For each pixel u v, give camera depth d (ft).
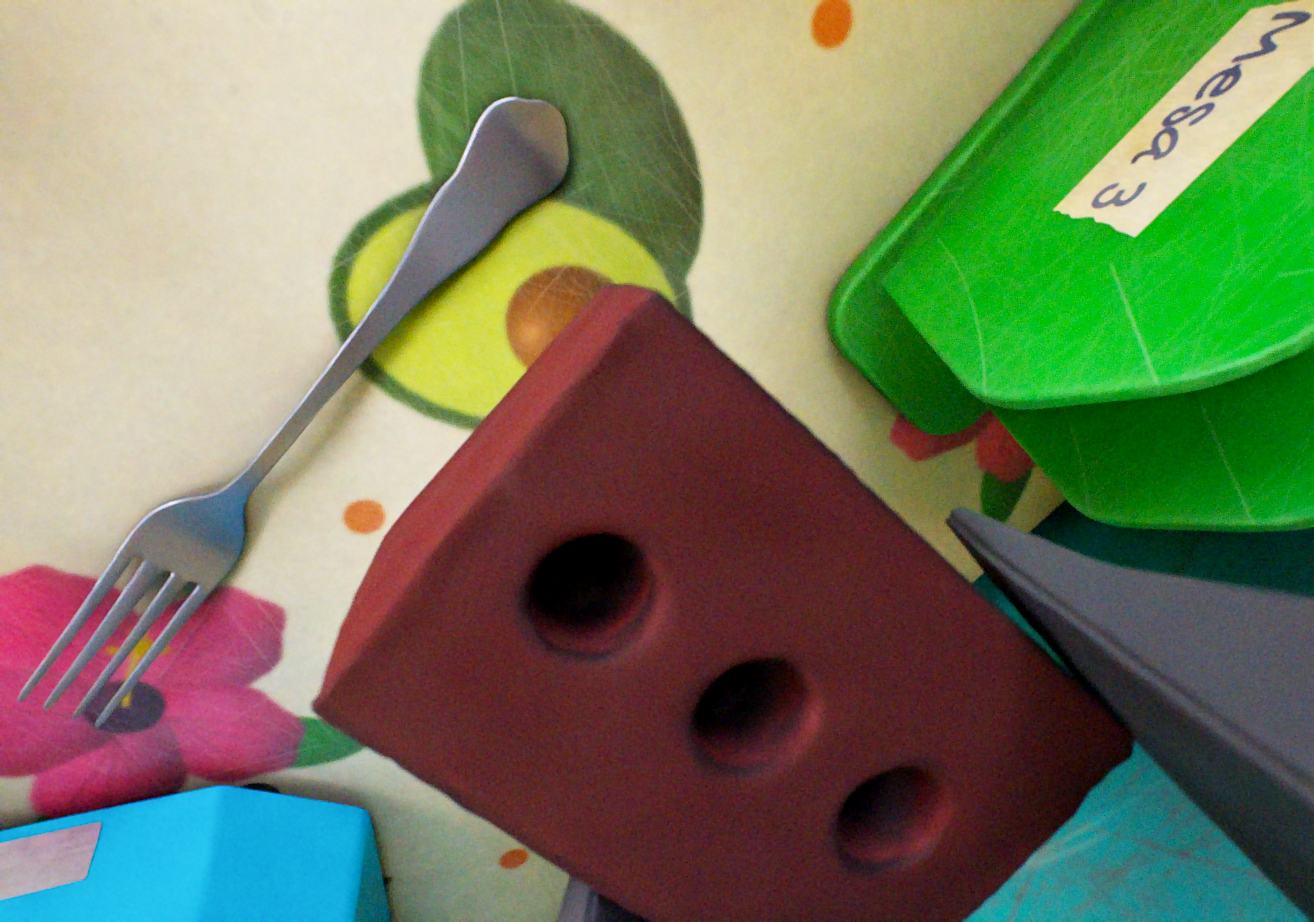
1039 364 0.450
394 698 0.233
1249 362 0.364
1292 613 0.181
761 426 0.228
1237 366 0.367
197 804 0.635
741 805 0.261
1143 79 0.508
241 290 0.496
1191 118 0.461
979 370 0.482
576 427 0.220
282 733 0.665
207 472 0.543
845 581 0.245
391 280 0.509
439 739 0.238
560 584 0.273
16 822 0.628
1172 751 0.235
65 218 0.453
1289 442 0.478
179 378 0.510
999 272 0.514
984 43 0.567
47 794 0.625
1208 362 0.376
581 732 0.245
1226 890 0.617
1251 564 0.741
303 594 0.609
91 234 0.460
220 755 0.656
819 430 0.684
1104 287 0.444
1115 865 0.671
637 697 0.245
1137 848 0.668
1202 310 0.393
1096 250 0.463
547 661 0.237
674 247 0.568
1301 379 0.492
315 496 0.575
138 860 0.599
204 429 0.529
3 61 0.416
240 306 0.501
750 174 0.560
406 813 0.751
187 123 0.449
